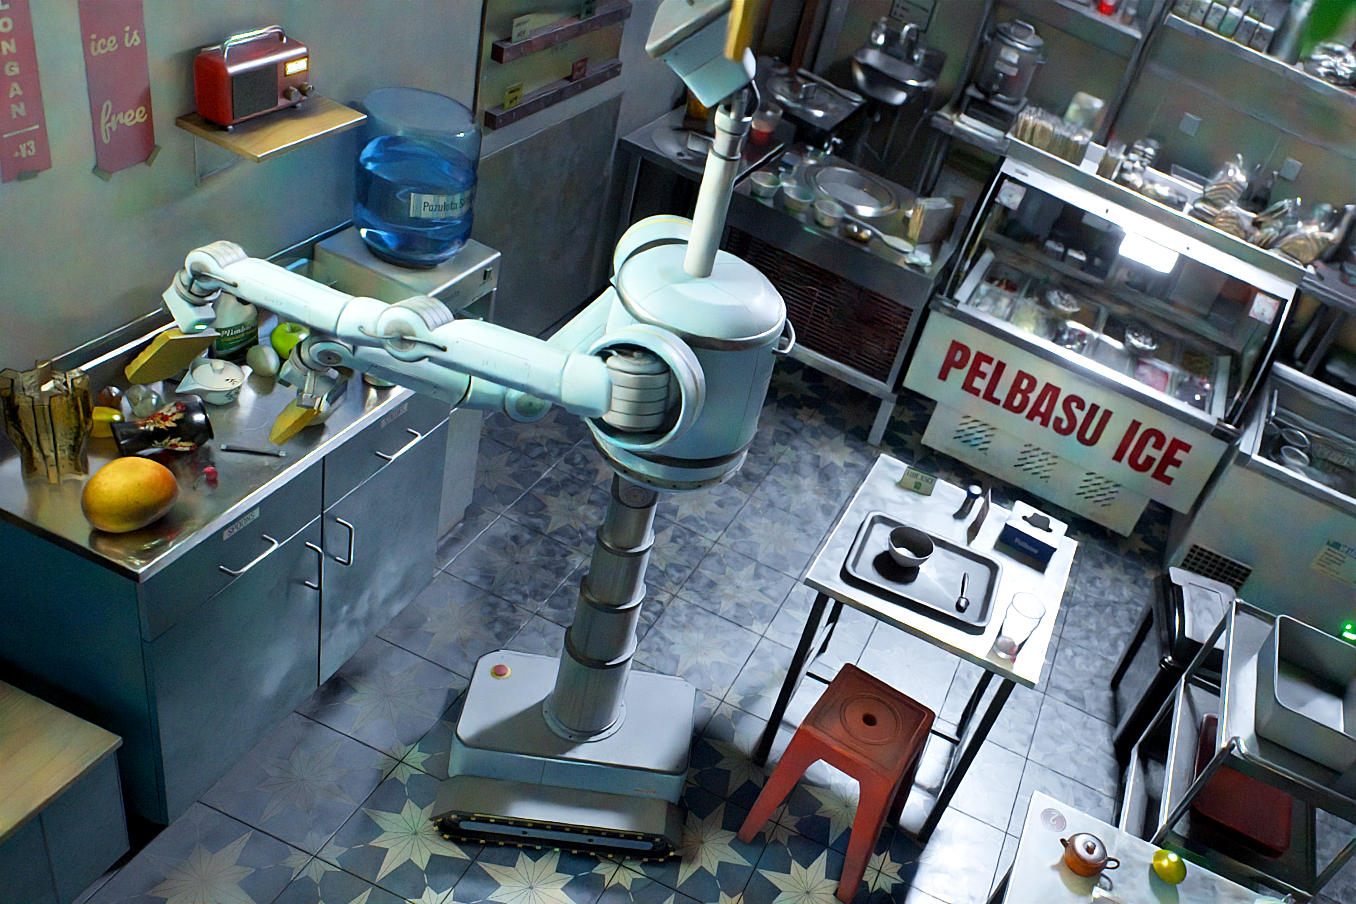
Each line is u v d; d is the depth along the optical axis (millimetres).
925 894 3014
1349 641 4398
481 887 2631
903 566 2846
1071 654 3949
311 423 2350
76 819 2168
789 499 4083
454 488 3287
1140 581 4414
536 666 2859
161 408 2272
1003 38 5320
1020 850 2295
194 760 2399
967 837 3202
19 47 1822
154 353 2000
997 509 3172
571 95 3523
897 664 3630
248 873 2483
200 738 2385
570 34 3356
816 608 2793
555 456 3843
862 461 4408
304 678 2699
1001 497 4535
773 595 3682
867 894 2956
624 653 2638
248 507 2187
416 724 2897
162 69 2102
